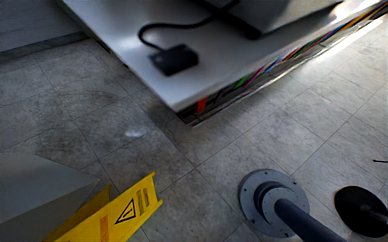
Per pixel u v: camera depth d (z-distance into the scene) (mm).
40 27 1178
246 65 164
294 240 740
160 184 834
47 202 533
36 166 752
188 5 226
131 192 626
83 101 1085
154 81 144
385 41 1739
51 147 905
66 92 1117
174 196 808
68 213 692
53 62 1268
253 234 743
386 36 1798
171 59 133
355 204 812
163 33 186
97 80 1194
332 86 1309
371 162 971
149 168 875
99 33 178
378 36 1787
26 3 1017
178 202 795
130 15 203
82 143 928
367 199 830
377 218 736
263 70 686
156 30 188
